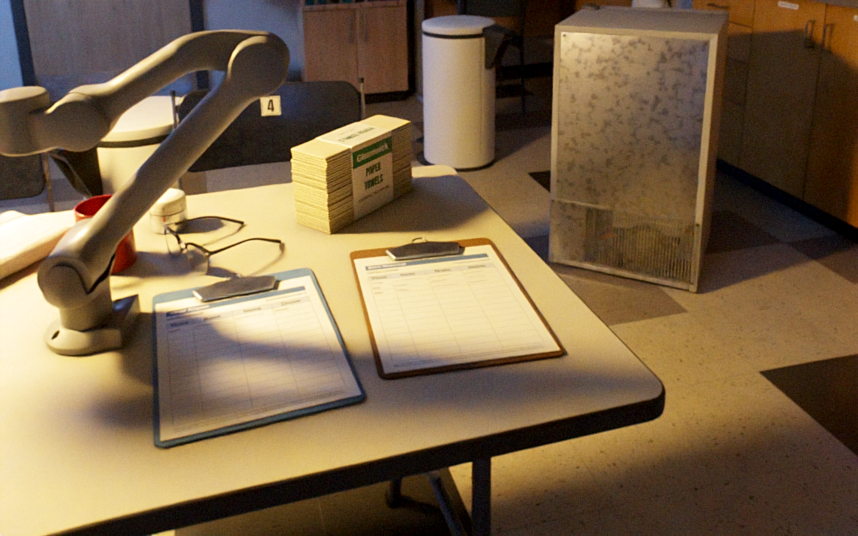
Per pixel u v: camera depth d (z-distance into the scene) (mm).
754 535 1524
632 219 2420
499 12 4163
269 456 747
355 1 4557
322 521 1572
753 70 3031
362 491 1647
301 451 753
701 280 2480
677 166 2314
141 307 1026
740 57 3100
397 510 1594
